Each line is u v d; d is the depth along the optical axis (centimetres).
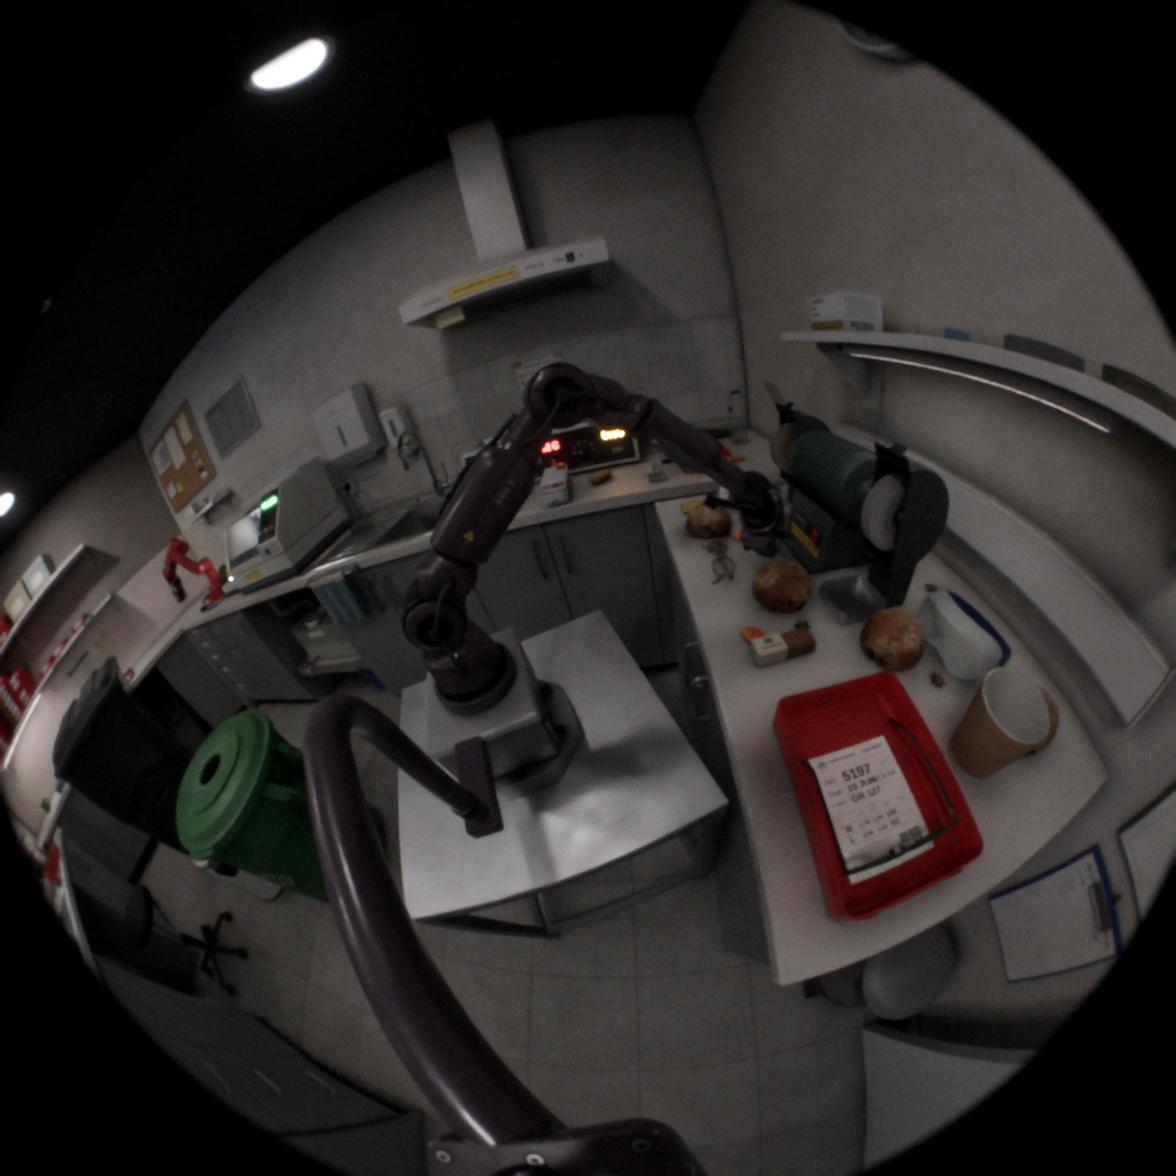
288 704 193.6
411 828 49.6
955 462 43.2
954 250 20.5
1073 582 20.1
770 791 32.7
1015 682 21.9
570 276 89.6
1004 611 37.1
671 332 123.5
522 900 93.0
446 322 91.4
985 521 36.6
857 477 44.5
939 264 25.4
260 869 59.2
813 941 19.3
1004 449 30.7
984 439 34.4
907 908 17.7
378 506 168.6
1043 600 26.1
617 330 123.5
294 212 53.1
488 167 63.7
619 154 71.5
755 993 55.9
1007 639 34.6
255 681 173.1
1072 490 19.1
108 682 52.3
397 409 132.0
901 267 34.1
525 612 135.0
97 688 45.9
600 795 50.9
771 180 50.5
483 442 140.6
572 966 73.3
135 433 101.4
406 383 132.7
